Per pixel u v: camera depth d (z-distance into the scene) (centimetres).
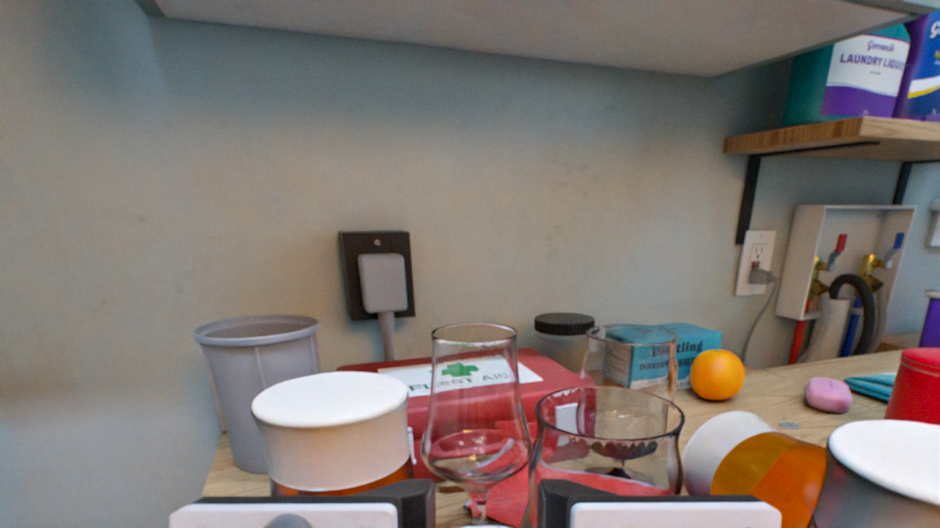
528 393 54.0
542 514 16.3
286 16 54.1
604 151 77.5
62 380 62.8
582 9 52.0
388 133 66.2
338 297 71.1
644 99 76.9
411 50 63.9
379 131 65.7
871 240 103.6
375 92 64.1
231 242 64.1
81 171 56.6
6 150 53.9
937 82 76.8
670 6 51.2
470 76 67.3
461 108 68.3
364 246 65.2
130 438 67.9
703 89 79.7
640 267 87.0
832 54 68.6
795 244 95.1
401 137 66.9
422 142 68.0
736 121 83.8
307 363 53.7
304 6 51.4
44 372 61.9
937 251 113.0
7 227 56.0
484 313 79.7
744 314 99.1
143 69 55.5
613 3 50.4
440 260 74.4
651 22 55.6
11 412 62.1
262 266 66.3
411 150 67.9
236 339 48.3
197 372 68.0
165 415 68.4
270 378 51.0
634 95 76.1
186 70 56.8
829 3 50.3
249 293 66.9
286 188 64.2
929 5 51.6
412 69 64.6
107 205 58.5
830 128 67.3
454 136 69.2
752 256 93.7
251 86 59.4
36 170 55.3
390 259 63.7
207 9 52.3
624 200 81.5
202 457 72.0
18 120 53.4
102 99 55.2
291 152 63.1
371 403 30.3
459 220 73.3
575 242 81.0
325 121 63.2
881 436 25.5
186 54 56.3
